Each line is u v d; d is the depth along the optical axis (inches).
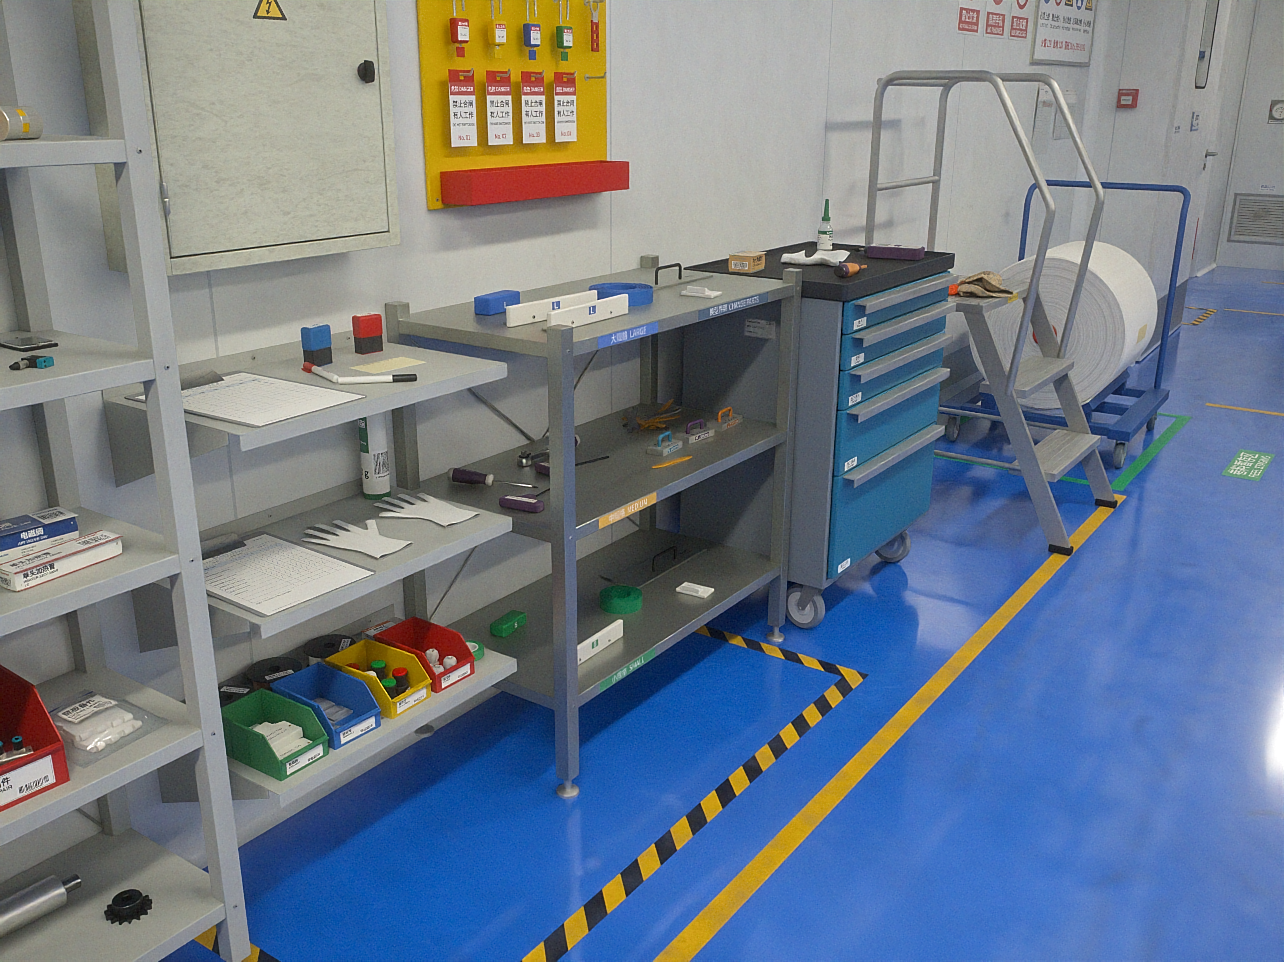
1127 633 123.73
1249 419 205.53
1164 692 111.58
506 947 77.85
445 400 99.24
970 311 143.40
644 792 95.14
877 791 95.48
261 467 84.77
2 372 58.19
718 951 77.61
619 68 110.17
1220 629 124.79
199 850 86.52
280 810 92.01
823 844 88.72
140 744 66.81
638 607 107.77
